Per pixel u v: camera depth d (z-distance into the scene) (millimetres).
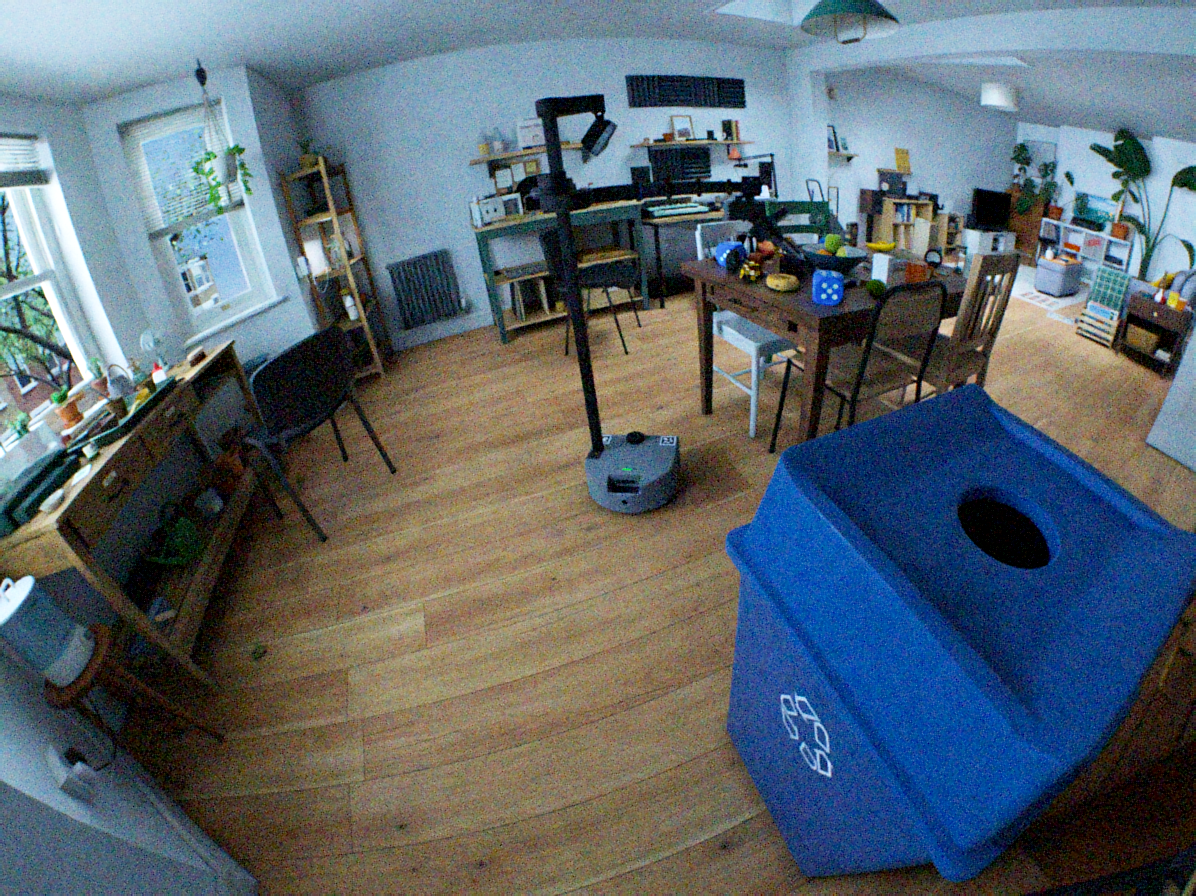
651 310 3622
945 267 1646
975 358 1483
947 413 542
